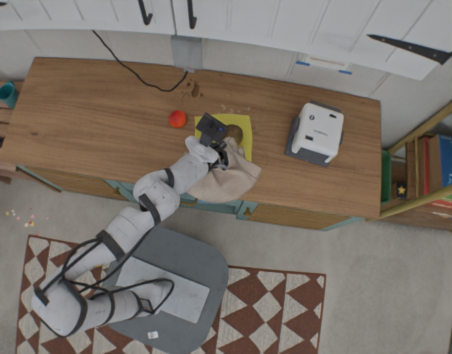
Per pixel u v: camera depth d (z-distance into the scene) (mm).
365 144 1086
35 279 1560
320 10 541
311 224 1373
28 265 1576
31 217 1639
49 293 573
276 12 574
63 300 568
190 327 1253
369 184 1053
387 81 1011
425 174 1223
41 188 1679
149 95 1113
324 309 1561
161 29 671
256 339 1520
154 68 1138
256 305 1560
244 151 1070
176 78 1130
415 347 1506
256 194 1039
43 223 1635
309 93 1126
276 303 1563
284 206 1052
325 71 1037
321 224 1337
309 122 951
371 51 618
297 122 974
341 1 508
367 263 1617
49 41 1055
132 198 1438
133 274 1288
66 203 1663
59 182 1329
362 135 1093
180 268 1308
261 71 1107
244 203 1163
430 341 1512
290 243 1638
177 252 1322
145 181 731
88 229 1635
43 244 1605
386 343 1516
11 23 667
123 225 674
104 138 1074
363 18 534
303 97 1121
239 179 1045
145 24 602
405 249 1635
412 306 1561
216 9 586
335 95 1127
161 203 713
